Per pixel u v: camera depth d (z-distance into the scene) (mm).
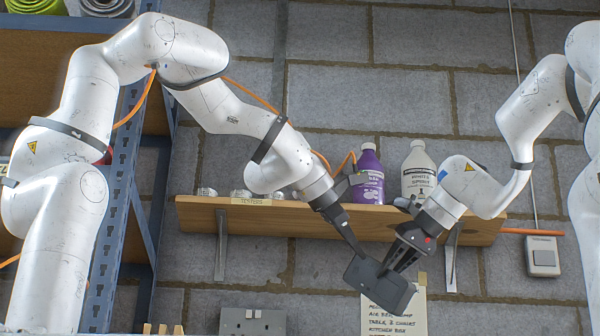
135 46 1314
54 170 1183
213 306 1867
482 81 2215
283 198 1895
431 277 1917
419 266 1931
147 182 2028
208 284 1894
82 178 1171
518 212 2011
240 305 1870
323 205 1603
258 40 2268
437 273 1923
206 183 2031
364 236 1937
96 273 1414
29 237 1136
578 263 1945
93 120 1240
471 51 2267
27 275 1100
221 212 1851
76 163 1188
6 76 1894
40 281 1091
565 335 1853
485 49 2272
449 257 1940
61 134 1226
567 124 2149
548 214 2011
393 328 1848
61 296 1092
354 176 1620
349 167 2065
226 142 2094
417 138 2115
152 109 1987
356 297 1887
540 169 2076
